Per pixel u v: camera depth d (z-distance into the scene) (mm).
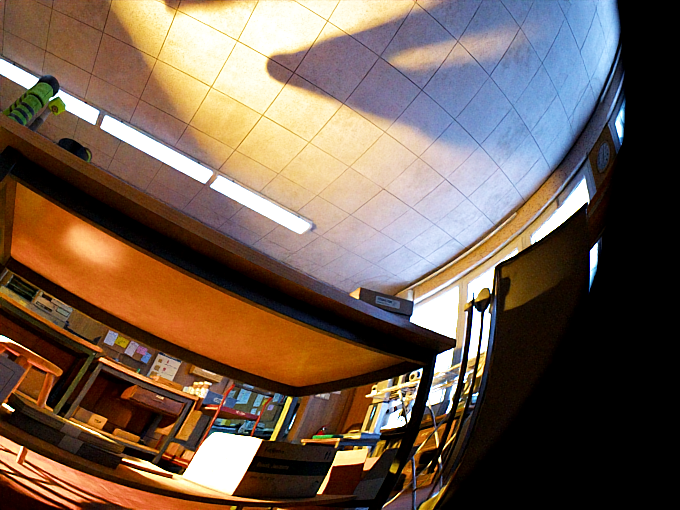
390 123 2113
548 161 858
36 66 3891
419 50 1694
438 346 436
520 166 1208
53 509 503
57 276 1249
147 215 711
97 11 3076
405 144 2097
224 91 2882
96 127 3994
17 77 4024
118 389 2543
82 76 3634
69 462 478
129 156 4009
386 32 1813
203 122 3194
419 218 2281
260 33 2417
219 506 840
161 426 2281
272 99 2668
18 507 447
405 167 2182
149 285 923
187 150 3503
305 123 2606
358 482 310
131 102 3510
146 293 970
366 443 721
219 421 4354
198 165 3466
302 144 2729
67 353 2954
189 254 699
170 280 845
